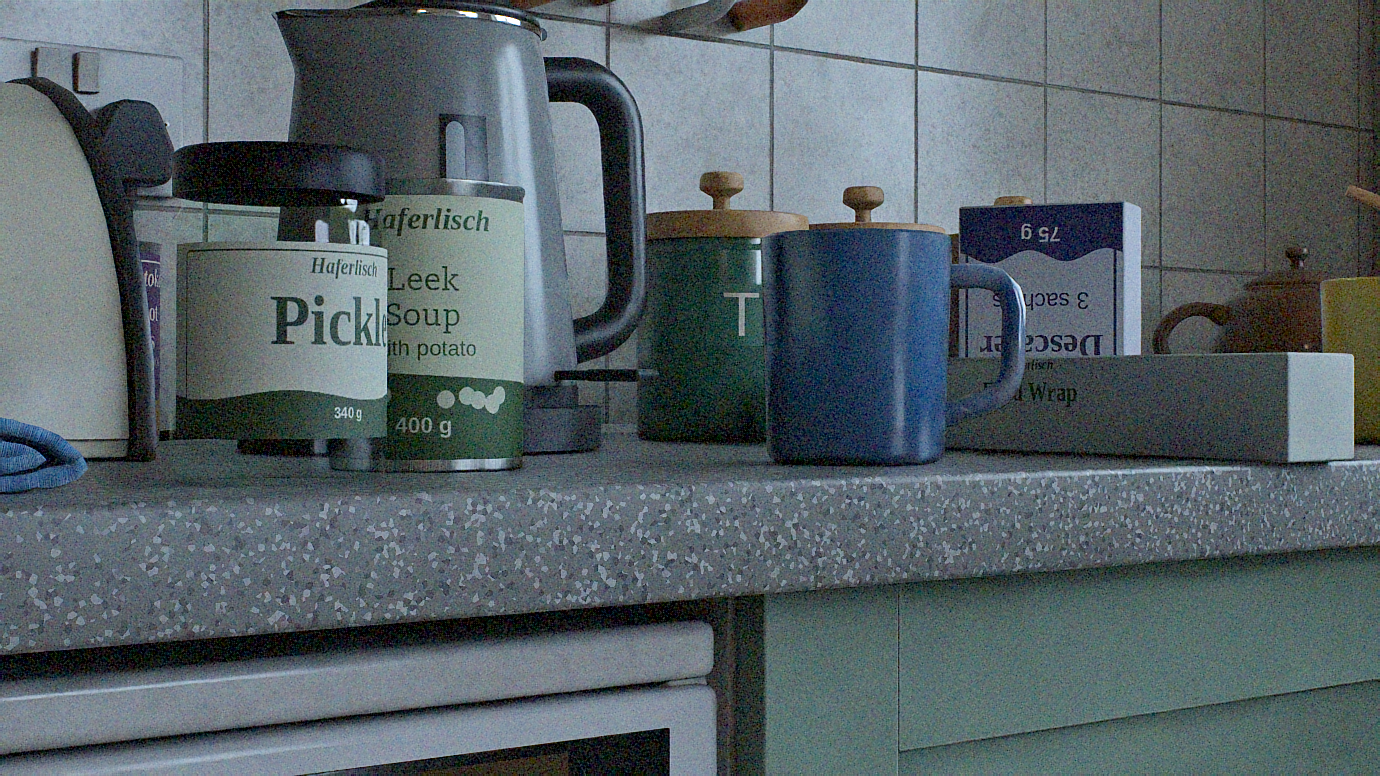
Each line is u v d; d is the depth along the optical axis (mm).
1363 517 881
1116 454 913
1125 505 783
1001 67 1604
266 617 559
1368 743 956
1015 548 745
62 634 523
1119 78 1693
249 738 611
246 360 617
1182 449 880
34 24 1124
